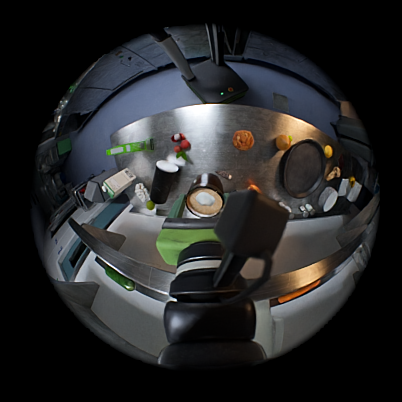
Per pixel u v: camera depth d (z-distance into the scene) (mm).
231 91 595
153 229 527
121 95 710
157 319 156
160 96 824
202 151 418
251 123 319
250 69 478
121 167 501
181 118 341
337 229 313
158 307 199
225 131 357
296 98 541
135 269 109
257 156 393
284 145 292
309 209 446
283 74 364
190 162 453
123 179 445
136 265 115
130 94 737
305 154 322
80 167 1578
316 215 469
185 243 93
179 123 355
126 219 591
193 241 95
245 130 341
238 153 401
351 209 376
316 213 484
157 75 602
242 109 291
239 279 56
